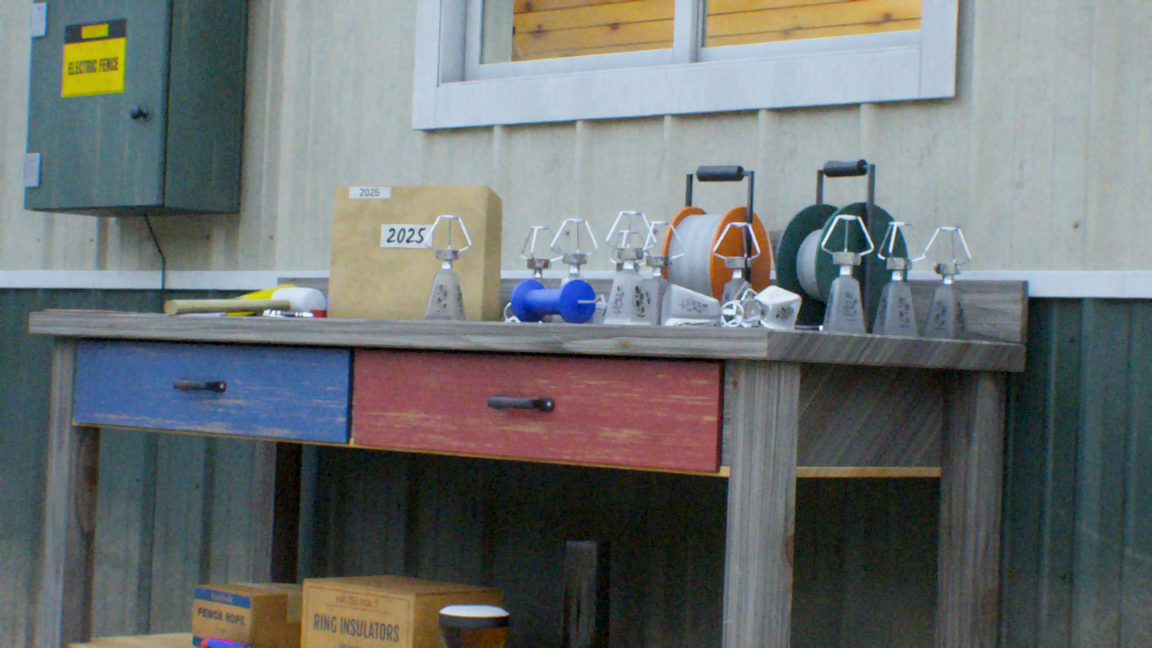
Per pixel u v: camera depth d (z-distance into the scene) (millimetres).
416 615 4359
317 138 5286
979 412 3892
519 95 4810
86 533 4826
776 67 4346
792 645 4293
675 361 3663
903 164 4164
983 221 4038
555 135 4764
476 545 4875
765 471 3539
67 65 5545
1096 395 3869
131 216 5717
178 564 5572
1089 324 3871
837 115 4271
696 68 4481
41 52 5624
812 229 4016
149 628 5639
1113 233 3869
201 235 5565
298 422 4286
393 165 5105
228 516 5446
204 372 4485
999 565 3990
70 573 4802
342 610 4484
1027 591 3953
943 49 4089
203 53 5360
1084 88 3919
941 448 3939
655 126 4581
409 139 5073
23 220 6089
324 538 5210
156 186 5283
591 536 4651
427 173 5017
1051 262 3945
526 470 4784
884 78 4174
